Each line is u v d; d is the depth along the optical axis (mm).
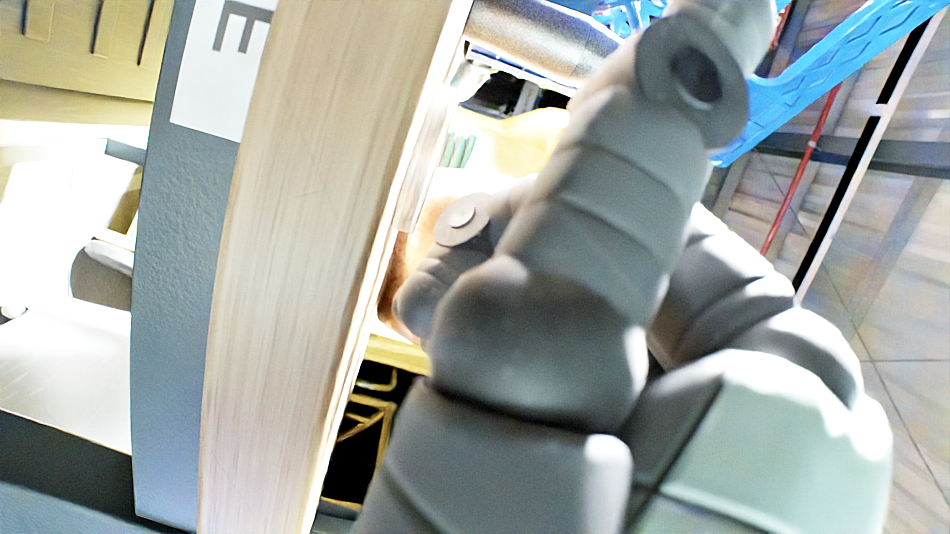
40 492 155
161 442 151
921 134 2315
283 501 106
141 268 128
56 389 591
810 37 3425
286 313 88
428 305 78
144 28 429
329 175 80
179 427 149
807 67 275
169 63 109
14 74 295
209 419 96
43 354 646
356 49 73
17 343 645
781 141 3050
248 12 106
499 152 1363
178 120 114
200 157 118
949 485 1765
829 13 3254
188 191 121
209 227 125
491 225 79
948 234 2071
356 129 77
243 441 98
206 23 106
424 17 71
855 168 2055
